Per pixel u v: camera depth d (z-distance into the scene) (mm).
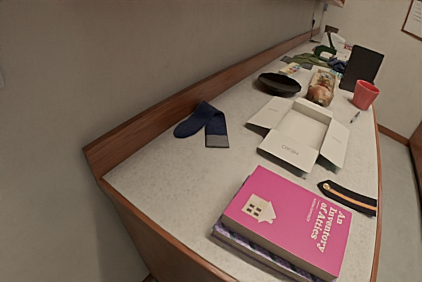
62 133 309
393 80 1930
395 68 1852
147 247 530
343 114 694
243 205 322
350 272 284
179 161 461
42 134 277
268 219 304
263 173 375
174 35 430
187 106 568
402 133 2127
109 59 328
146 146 488
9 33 177
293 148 479
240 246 317
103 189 410
